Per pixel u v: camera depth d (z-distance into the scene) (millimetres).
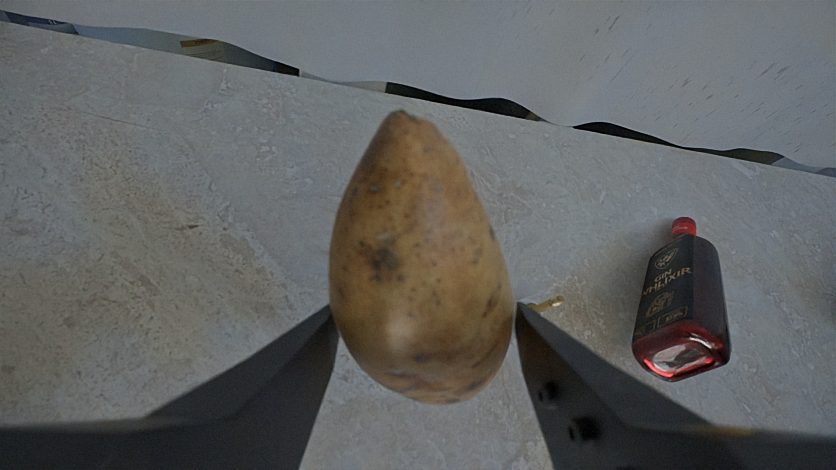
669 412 71
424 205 81
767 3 298
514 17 310
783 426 331
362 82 644
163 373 234
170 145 291
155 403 227
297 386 93
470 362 103
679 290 278
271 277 272
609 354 316
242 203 287
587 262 346
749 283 387
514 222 343
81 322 233
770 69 347
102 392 223
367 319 89
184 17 317
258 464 78
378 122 348
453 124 370
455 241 84
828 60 343
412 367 95
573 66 346
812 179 485
